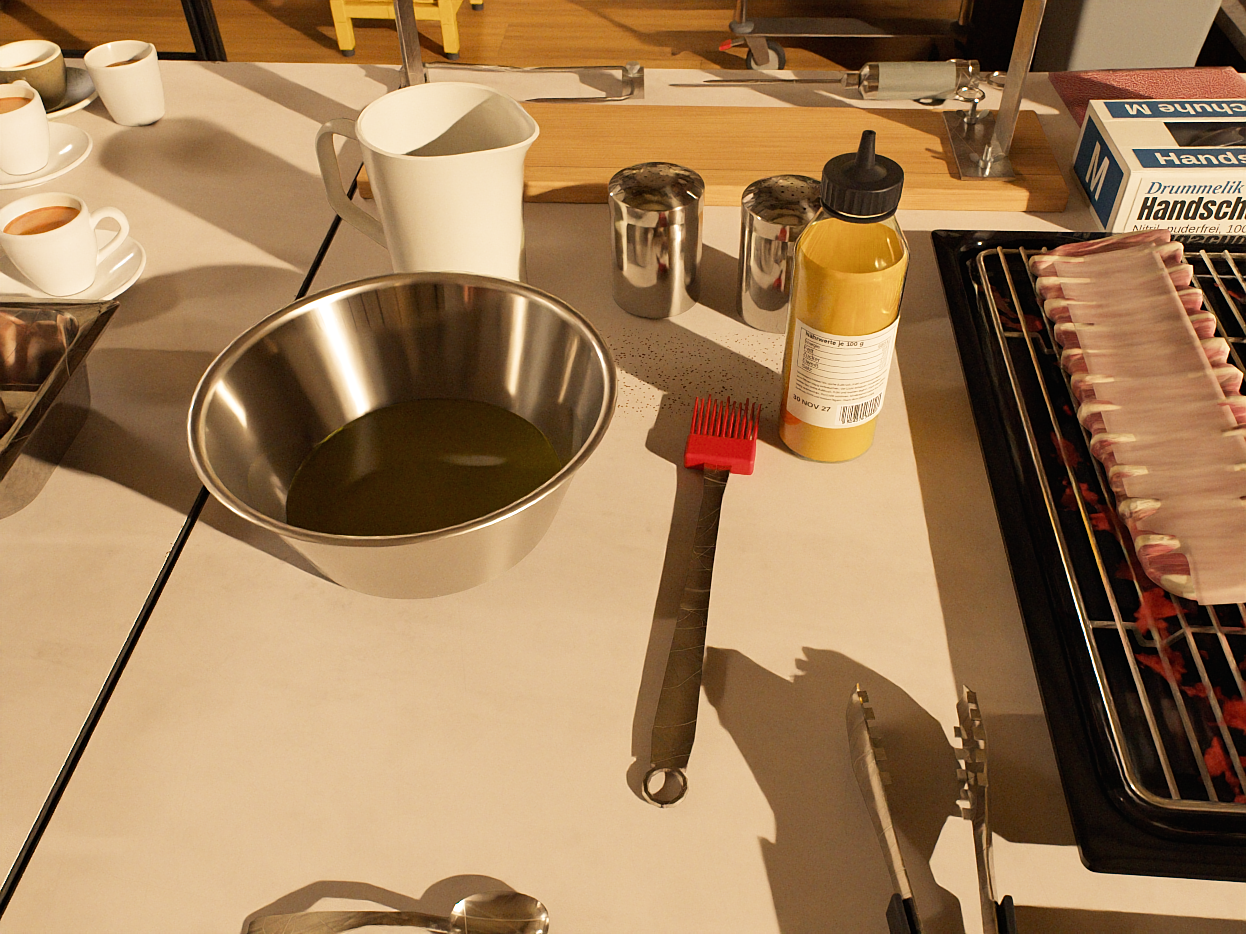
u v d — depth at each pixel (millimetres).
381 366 722
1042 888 505
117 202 962
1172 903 499
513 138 772
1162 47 2264
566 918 498
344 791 546
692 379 774
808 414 682
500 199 743
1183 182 847
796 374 671
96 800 545
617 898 504
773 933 492
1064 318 752
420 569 584
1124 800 531
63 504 695
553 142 987
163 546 667
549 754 559
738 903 502
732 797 540
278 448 676
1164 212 865
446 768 554
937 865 513
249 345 661
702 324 820
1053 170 935
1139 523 608
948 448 718
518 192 761
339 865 518
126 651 614
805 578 640
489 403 733
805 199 755
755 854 518
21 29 3100
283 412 683
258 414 664
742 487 695
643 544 661
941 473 701
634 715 575
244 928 498
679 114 1022
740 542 661
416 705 581
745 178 935
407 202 728
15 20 3146
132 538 672
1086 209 927
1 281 853
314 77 1138
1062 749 534
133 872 518
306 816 537
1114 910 497
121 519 684
